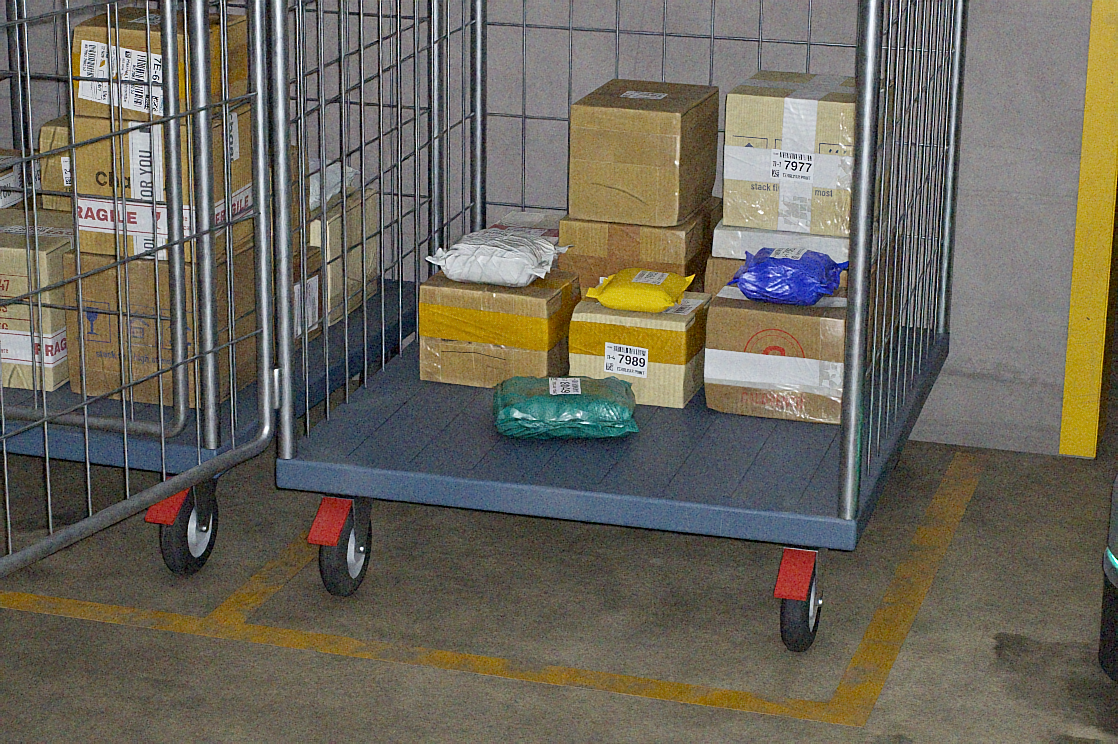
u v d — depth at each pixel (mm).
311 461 3225
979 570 3425
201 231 3177
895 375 3580
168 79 3108
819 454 3265
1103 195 3725
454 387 3508
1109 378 3936
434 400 3454
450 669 3107
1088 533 3557
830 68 3792
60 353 3477
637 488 3144
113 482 3704
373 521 3570
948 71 3600
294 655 3142
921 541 3520
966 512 3629
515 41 3923
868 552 3481
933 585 3374
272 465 3779
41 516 3574
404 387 3505
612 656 3149
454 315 3488
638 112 3526
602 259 3589
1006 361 3840
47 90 4180
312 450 3261
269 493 3669
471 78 3858
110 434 3310
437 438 3310
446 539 3509
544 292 3481
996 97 3733
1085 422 3828
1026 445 3868
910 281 3404
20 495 3650
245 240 3468
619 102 3575
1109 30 3656
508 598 3317
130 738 2921
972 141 3762
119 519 2978
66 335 3437
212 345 3222
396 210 4060
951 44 3588
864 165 2926
